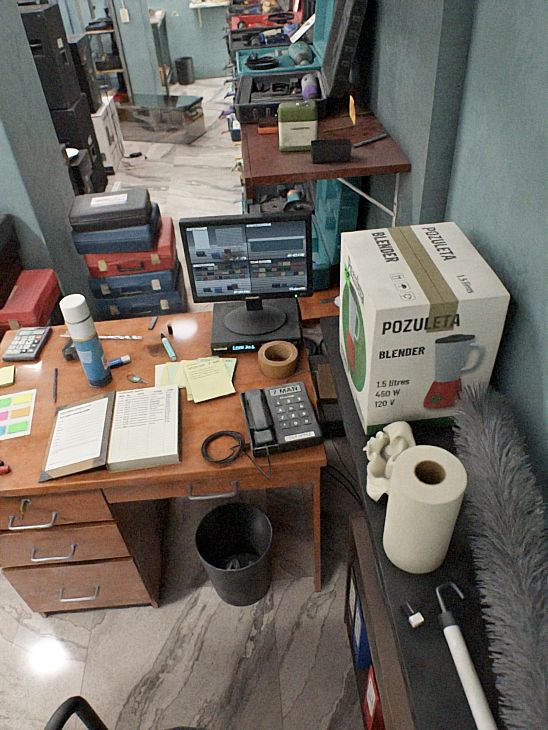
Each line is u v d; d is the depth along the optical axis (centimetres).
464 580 84.0
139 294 274.9
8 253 215.0
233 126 328.3
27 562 149.4
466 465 88.6
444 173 118.9
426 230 106.7
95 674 162.4
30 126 225.8
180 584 183.1
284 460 126.1
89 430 133.8
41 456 131.7
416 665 75.1
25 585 157.5
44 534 141.1
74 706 97.5
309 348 269.5
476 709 68.6
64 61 378.6
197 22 678.7
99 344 143.1
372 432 107.4
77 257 272.6
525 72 83.3
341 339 123.0
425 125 114.8
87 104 416.4
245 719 150.8
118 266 262.7
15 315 209.8
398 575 85.4
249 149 141.1
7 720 153.7
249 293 154.7
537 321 87.9
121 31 543.6
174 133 520.5
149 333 167.2
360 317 99.3
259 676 159.3
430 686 72.9
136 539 157.8
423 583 84.1
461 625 78.8
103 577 157.4
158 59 703.0
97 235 250.3
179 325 169.3
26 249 233.1
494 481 82.7
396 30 127.7
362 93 170.1
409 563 83.9
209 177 455.8
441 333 92.1
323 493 207.5
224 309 166.5
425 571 84.8
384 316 88.8
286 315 162.0
